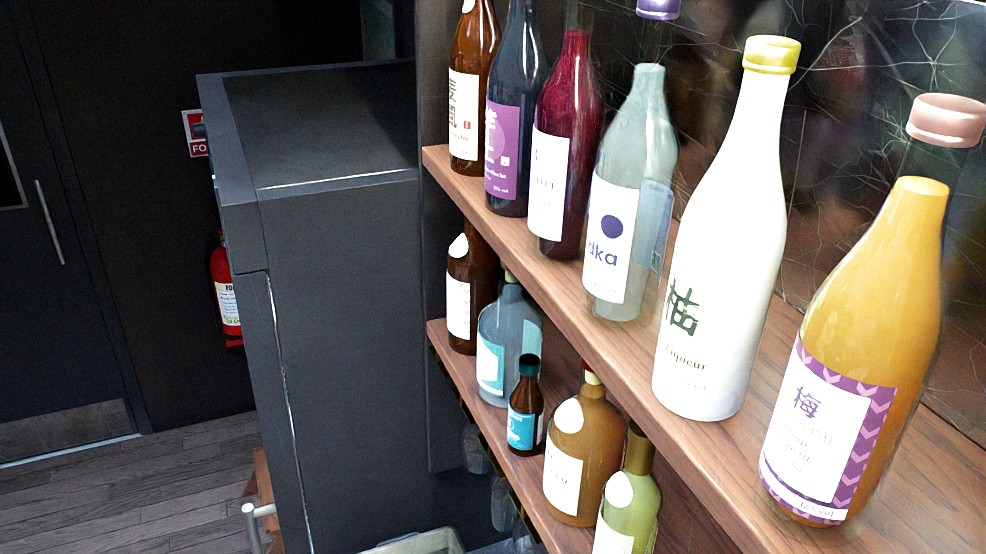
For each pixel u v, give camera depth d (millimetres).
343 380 1270
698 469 542
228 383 3236
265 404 1233
